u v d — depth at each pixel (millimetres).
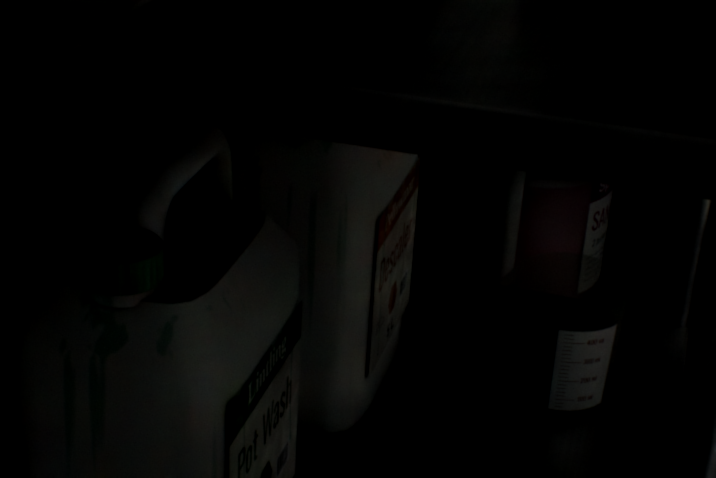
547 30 655
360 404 1040
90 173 980
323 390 1014
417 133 573
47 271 937
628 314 1232
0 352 887
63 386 735
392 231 1025
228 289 760
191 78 588
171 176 762
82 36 363
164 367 719
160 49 597
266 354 803
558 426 1064
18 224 881
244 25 634
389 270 1040
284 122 586
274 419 846
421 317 1204
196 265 769
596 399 1072
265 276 800
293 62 592
